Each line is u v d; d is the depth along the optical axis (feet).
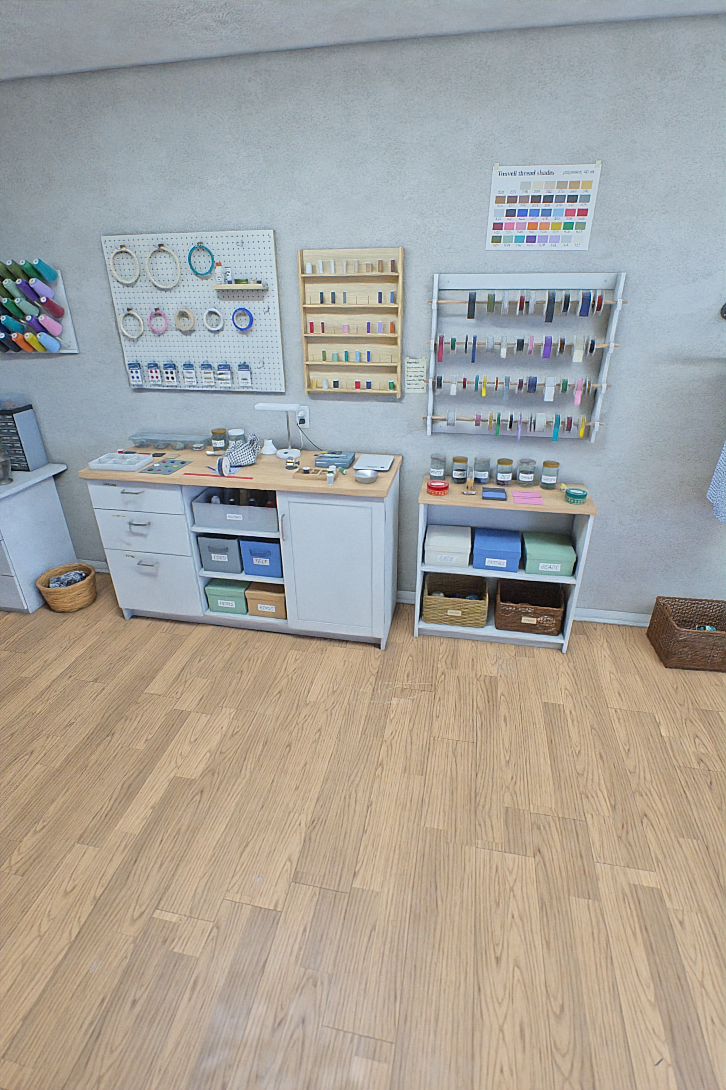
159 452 9.140
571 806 6.143
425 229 7.329
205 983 4.594
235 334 8.422
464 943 4.866
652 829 5.864
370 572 8.096
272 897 5.256
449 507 9.001
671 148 6.409
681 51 5.996
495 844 5.737
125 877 5.439
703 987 4.515
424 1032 4.274
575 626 9.365
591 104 6.374
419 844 5.748
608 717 7.398
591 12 5.796
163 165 7.607
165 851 5.694
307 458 8.735
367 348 8.182
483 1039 4.227
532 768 6.636
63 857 5.632
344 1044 4.209
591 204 6.820
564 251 7.120
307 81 6.828
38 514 9.872
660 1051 4.133
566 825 5.927
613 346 7.201
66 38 6.260
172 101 7.223
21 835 5.860
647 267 7.012
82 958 4.767
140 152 7.588
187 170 7.576
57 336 9.087
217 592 9.042
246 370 8.596
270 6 5.636
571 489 7.819
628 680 8.080
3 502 9.083
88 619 9.696
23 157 7.925
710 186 6.497
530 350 7.392
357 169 7.165
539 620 8.606
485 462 8.282
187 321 8.479
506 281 7.386
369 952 4.808
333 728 7.274
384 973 4.656
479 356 7.937
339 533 7.895
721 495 7.376
